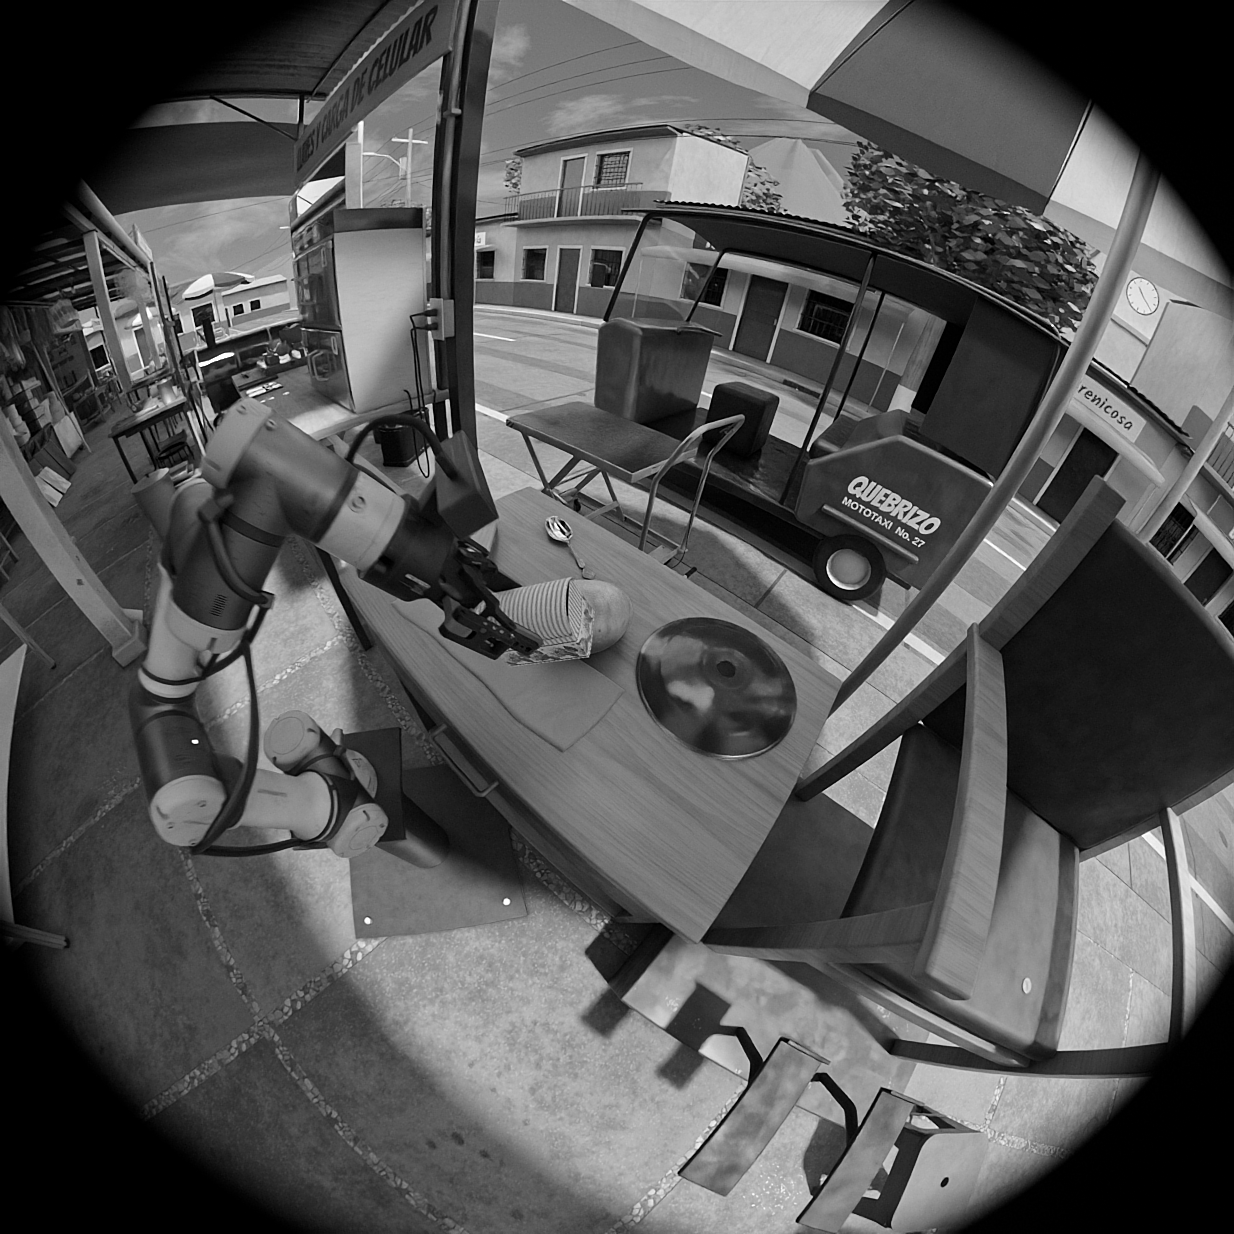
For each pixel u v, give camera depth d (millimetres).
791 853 860
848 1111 329
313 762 415
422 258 724
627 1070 619
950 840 278
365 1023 579
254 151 762
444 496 225
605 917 916
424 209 625
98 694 870
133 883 536
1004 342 907
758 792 503
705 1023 570
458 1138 416
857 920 334
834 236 1045
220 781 223
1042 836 460
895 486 1524
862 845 879
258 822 268
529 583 721
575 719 545
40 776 515
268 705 1128
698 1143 469
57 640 908
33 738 573
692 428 2591
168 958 453
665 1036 693
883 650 635
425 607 643
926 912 247
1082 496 308
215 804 205
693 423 2679
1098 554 299
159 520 1479
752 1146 264
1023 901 378
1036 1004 247
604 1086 582
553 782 479
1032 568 395
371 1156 310
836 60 328
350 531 221
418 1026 615
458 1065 565
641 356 2019
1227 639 164
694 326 2397
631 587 752
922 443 1392
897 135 480
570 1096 553
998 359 961
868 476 1581
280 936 659
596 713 557
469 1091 520
